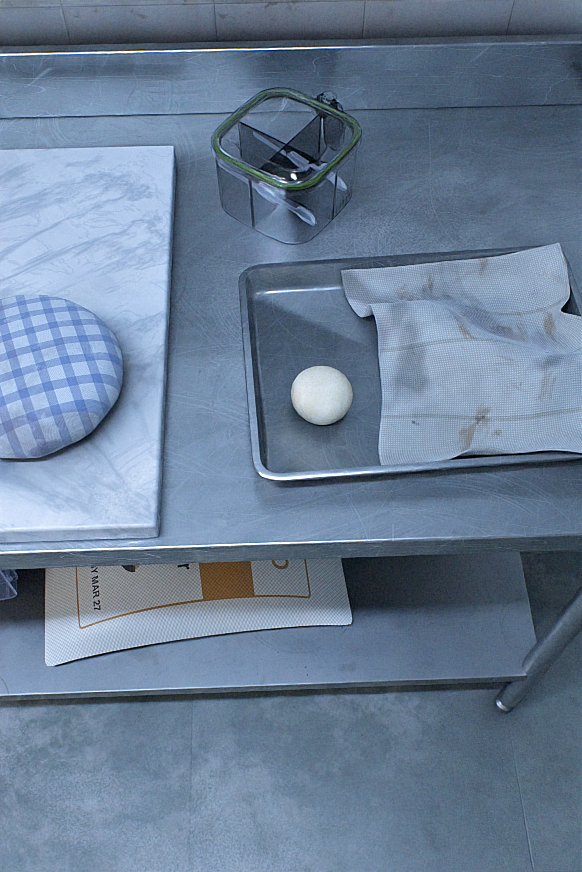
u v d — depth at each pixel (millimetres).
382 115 1225
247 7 1134
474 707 1637
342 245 1092
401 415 949
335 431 944
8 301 921
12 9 1124
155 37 1165
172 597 1377
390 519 889
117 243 1052
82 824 1528
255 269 1023
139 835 1519
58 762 1583
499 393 938
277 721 1623
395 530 882
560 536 882
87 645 1405
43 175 1115
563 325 995
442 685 1659
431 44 1148
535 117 1223
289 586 1414
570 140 1197
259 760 1586
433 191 1143
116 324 985
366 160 1175
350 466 921
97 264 1034
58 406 852
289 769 1577
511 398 931
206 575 1380
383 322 978
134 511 860
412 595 1501
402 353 972
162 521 887
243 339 968
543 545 899
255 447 893
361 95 1209
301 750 1595
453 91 1209
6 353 869
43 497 868
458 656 1444
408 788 1561
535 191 1144
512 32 1179
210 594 1381
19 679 1423
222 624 1415
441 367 959
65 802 1547
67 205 1086
